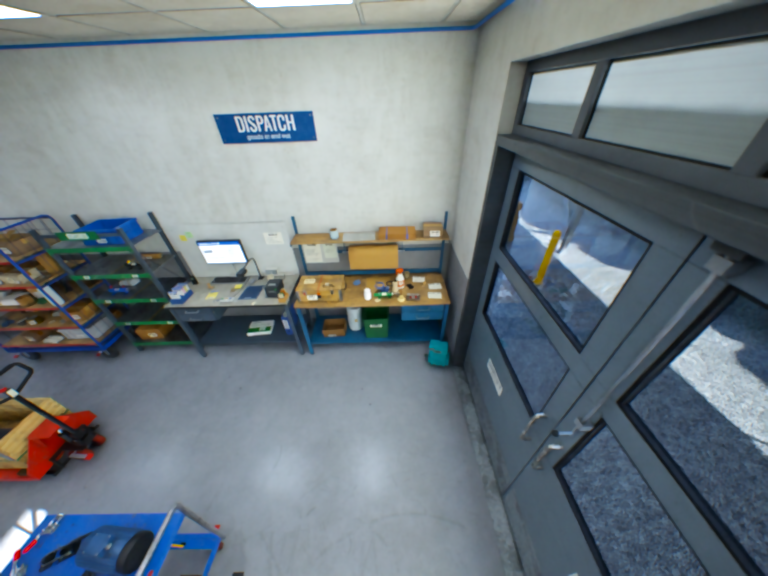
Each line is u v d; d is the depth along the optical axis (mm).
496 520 1998
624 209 946
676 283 782
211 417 2724
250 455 2420
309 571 1814
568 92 1211
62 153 2455
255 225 2869
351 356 3308
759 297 607
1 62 2061
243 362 3285
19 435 2120
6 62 2061
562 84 1250
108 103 2224
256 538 1960
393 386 2948
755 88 602
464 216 2487
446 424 2592
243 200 2733
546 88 1374
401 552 1876
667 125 791
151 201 2735
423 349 3363
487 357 2336
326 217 2851
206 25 1785
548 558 1483
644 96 858
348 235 2835
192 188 2656
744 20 598
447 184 2645
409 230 2746
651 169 818
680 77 753
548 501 1467
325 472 2291
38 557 1386
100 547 1258
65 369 3282
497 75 1681
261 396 2899
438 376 3035
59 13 1458
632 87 899
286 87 2165
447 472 2263
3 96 2192
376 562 1839
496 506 2065
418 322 3519
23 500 2195
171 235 2936
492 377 2227
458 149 2452
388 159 2501
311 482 2235
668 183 748
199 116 2284
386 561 1842
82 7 1382
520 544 1809
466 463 2314
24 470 2196
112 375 3187
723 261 633
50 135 2366
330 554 1879
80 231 2496
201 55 2042
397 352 3337
